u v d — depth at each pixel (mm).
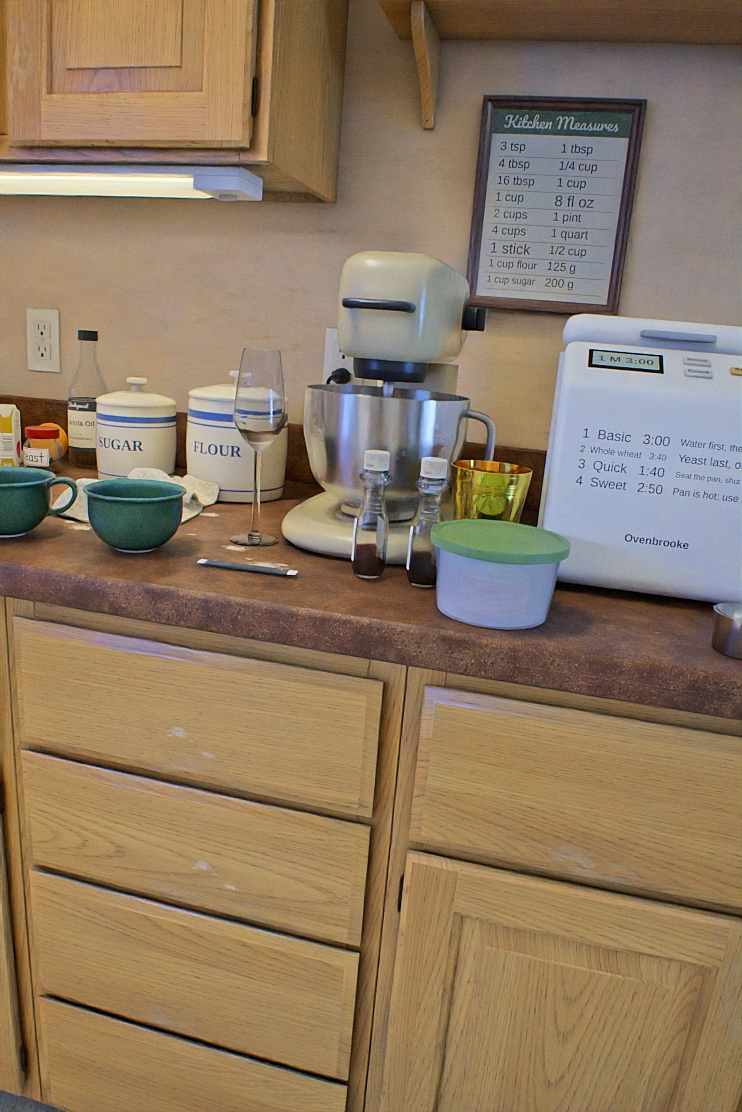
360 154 1234
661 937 759
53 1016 996
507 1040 834
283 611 757
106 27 960
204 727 826
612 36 1086
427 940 825
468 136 1190
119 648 829
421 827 793
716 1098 790
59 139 1009
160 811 868
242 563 882
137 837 885
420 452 886
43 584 816
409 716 788
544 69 1142
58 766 892
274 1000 897
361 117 1220
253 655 814
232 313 1348
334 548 913
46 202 1380
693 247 1154
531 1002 815
